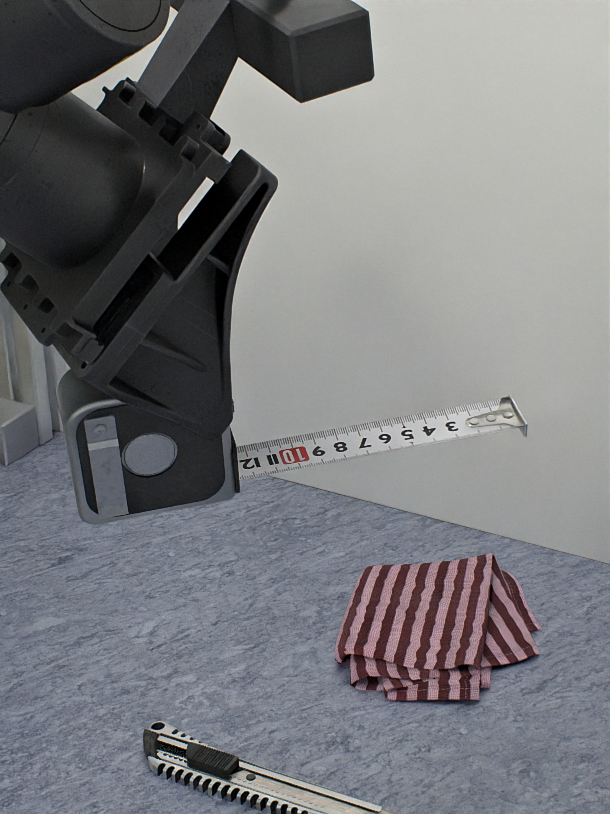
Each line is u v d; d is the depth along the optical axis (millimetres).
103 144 561
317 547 1116
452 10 979
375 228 1072
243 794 877
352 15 532
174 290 576
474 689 951
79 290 570
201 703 961
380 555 1104
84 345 569
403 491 1150
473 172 1017
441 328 1077
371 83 1029
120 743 929
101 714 954
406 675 966
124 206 567
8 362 1246
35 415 1254
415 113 1021
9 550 1124
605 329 1014
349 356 1126
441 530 1131
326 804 868
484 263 1040
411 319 1086
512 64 974
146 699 966
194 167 564
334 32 531
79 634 1029
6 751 925
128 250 565
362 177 1061
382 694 963
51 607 1058
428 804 874
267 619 1038
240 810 874
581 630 1017
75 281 574
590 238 994
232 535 1134
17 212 552
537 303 1032
